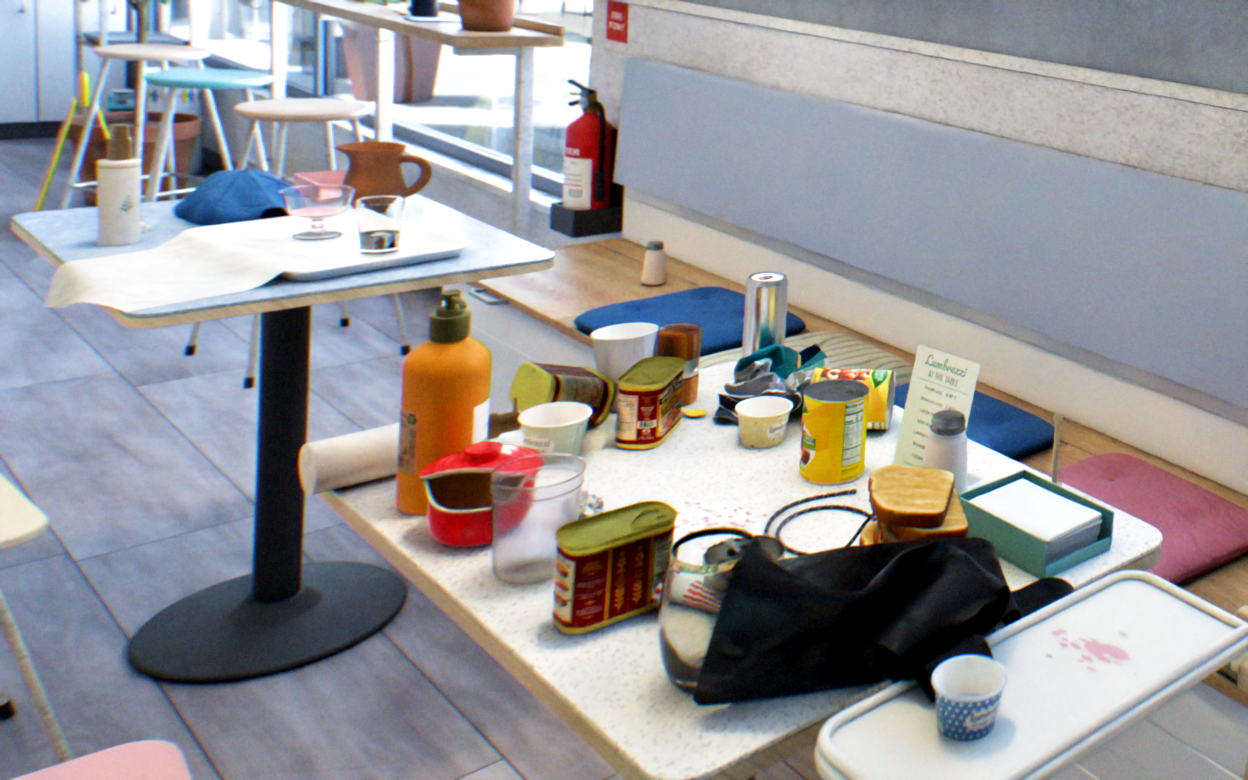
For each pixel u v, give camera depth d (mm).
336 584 2596
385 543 1337
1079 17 2540
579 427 1526
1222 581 1941
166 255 2244
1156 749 1789
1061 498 1421
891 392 1676
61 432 3287
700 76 3386
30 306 4186
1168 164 2390
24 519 1906
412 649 2435
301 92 5653
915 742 1003
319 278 2168
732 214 3261
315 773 2100
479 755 2153
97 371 3686
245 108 3693
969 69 2756
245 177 2520
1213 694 1718
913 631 1067
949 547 1160
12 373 3642
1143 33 2428
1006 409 2447
